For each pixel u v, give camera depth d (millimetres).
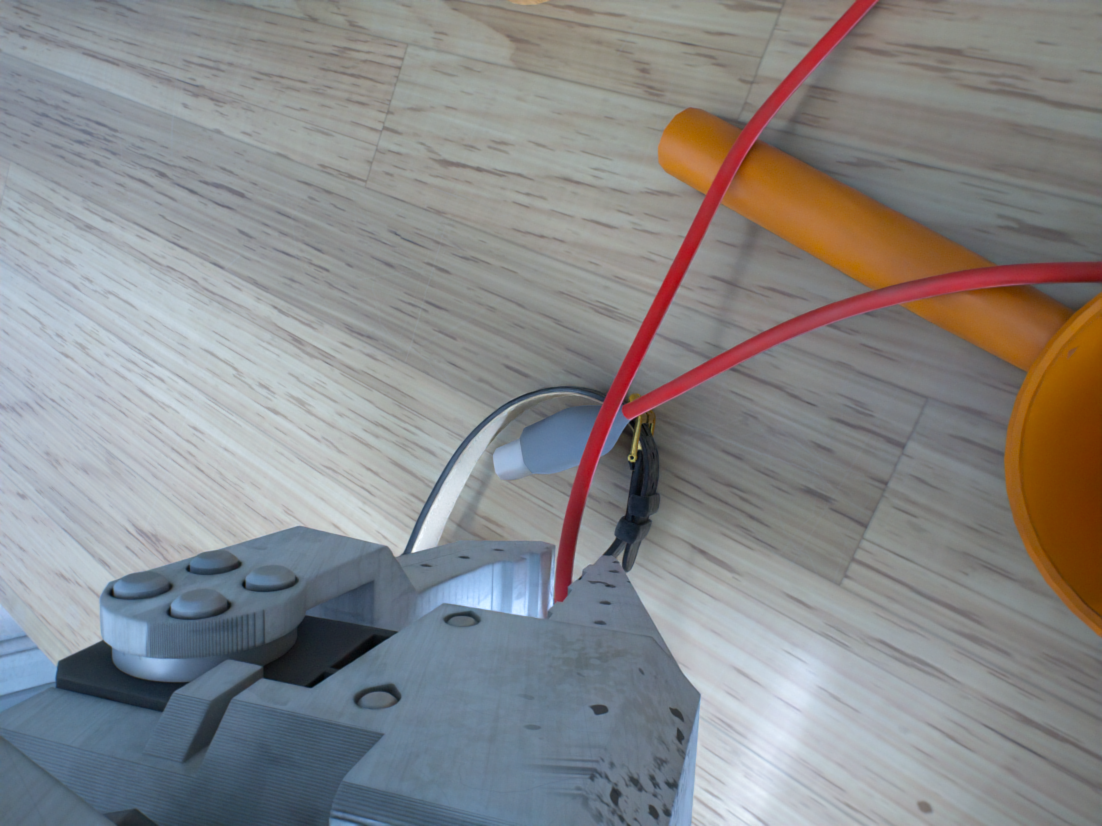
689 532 180
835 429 164
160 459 285
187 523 276
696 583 179
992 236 150
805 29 168
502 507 207
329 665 90
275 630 88
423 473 221
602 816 62
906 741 157
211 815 68
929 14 156
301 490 247
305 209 247
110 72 304
